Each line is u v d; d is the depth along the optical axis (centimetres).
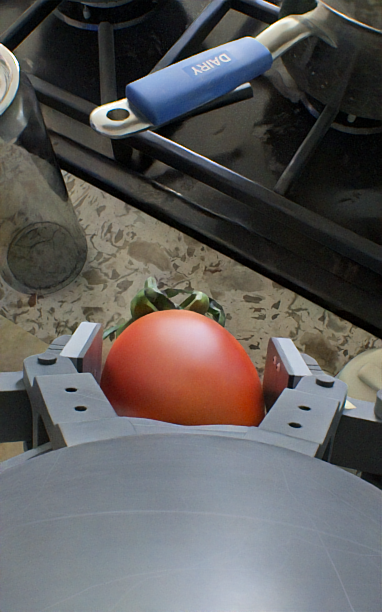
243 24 49.6
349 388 30.7
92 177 41.9
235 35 49.0
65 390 11.0
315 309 37.9
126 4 50.6
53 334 37.3
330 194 42.7
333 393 13.3
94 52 48.4
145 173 43.5
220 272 39.0
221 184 38.4
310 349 36.9
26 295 38.4
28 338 37.2
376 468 13.3
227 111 45.8
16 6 50.7
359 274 40.2
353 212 42.1
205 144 44.5
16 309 38.0
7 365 36.5
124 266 39.2
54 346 16.5
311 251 40.9
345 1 43.7
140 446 5.0
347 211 42.2
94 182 42.4
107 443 5.2
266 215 42.0
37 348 36.9
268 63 32.2
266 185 43.0
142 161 43.9
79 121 41.7
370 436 13.2
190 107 30.1
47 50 48.5
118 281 38.8
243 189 37.6
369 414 13.5
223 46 31.9
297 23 33.2
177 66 30.5
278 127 45.1
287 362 15.6
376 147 44.4
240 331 37.4
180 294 38.4
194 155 38.6
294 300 38.2
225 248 39.7
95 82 47.0
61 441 8.8
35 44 48.8
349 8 43.4
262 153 44.2
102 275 38.9
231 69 30.9
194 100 29.9
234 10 50.3
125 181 41.3
